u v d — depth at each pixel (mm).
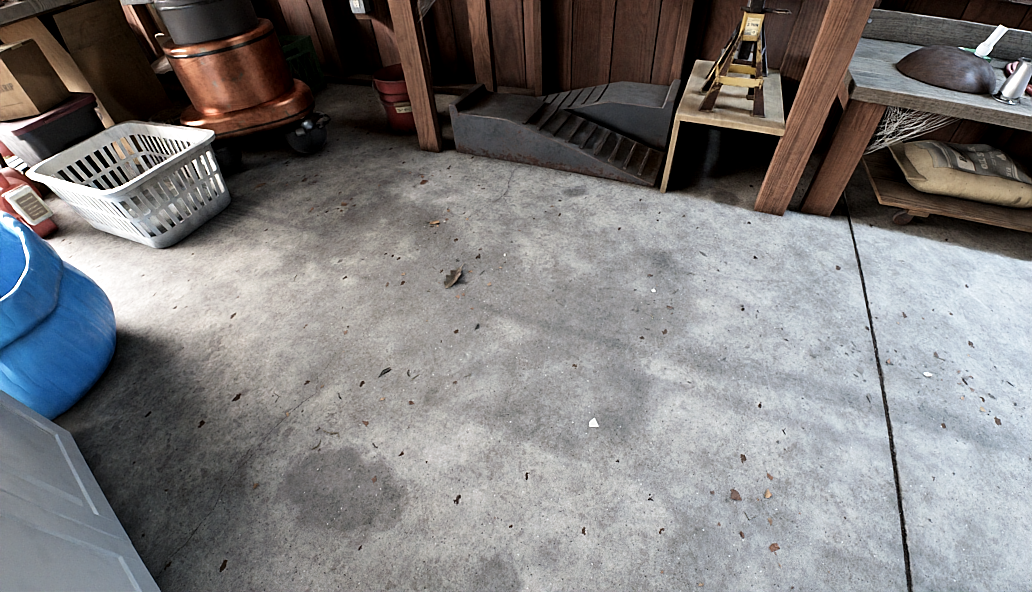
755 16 1078
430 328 1045
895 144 1333
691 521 709
